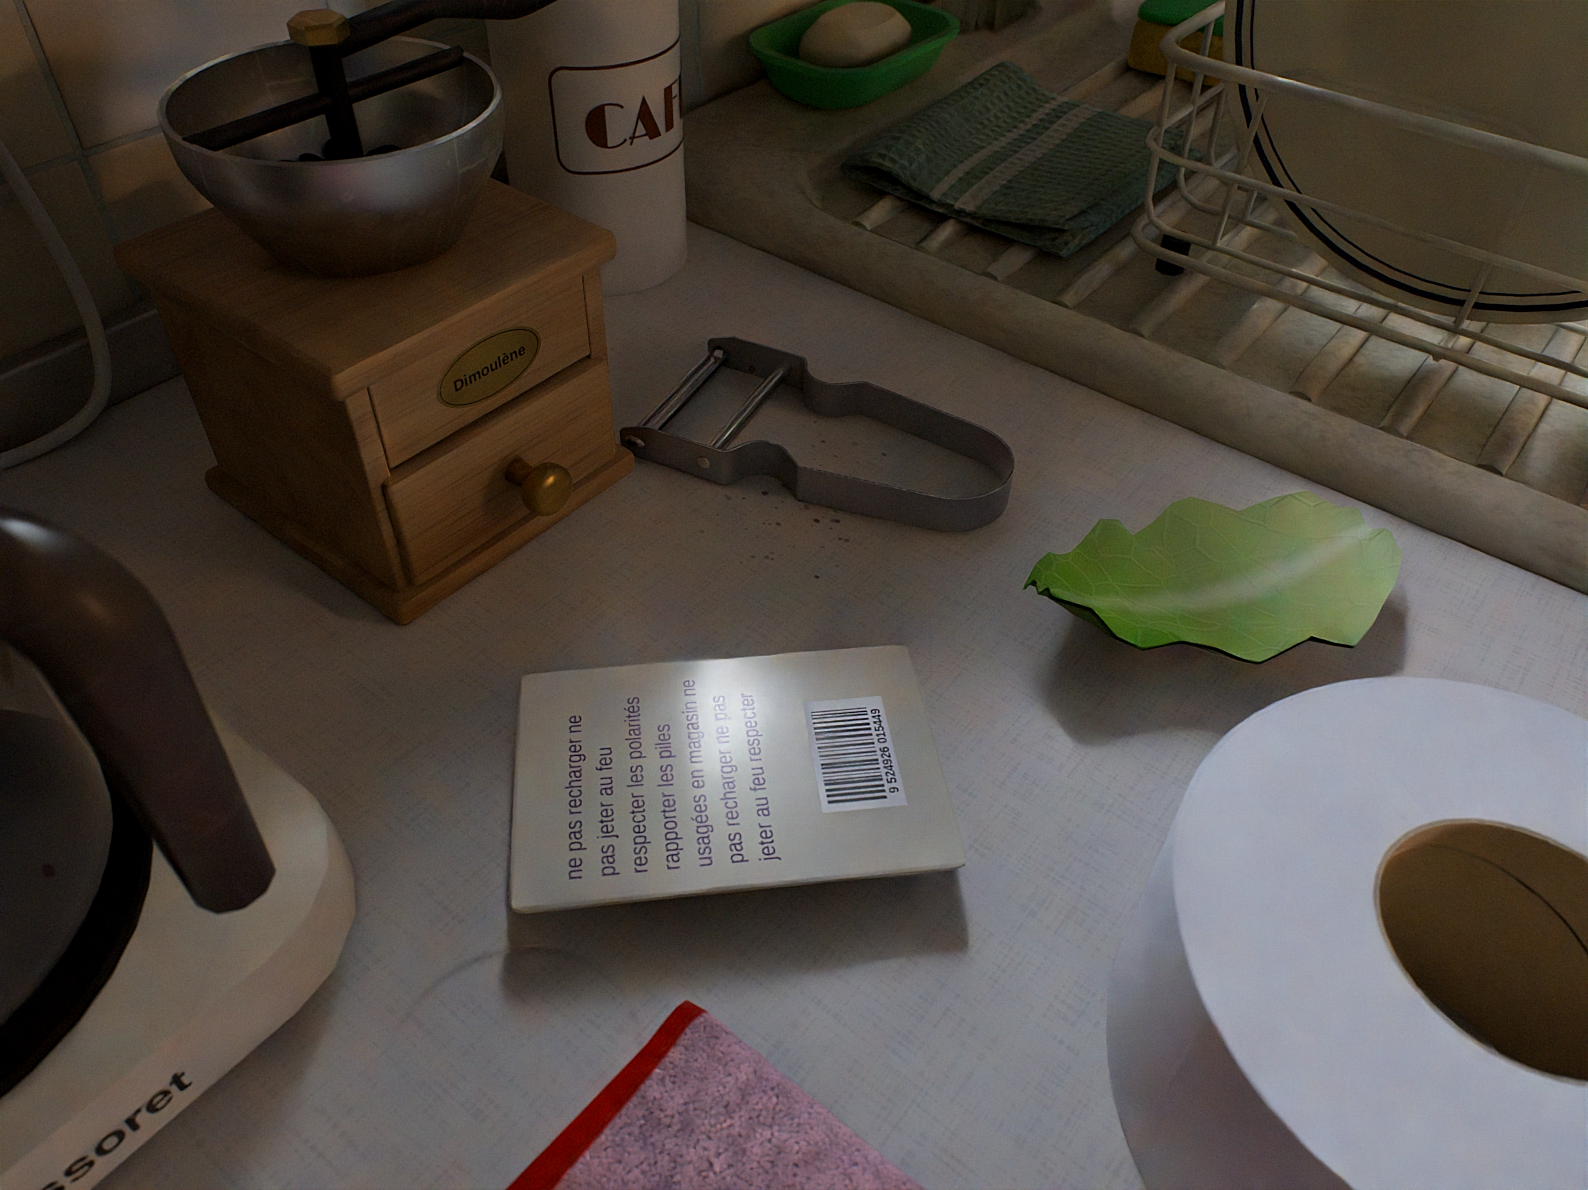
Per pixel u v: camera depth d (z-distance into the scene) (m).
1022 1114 0.279
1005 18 0.765
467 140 0.329
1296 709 0.283
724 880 0.302
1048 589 0.359
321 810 0.299
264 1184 0.264
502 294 0.353
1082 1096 0.283
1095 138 0.636
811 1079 0.284
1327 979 0.233
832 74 0.630
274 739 0.352
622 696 0.345
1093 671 0.382
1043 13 0.787
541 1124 0.274
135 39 0.426
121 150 0.439
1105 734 0.363
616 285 0.535
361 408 0.336
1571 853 0.257
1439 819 0.262
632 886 0.300
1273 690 0.379
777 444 0.437
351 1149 0.269
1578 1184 0.207
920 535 0.427
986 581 0.411
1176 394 0.479
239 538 0.415
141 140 0.443
